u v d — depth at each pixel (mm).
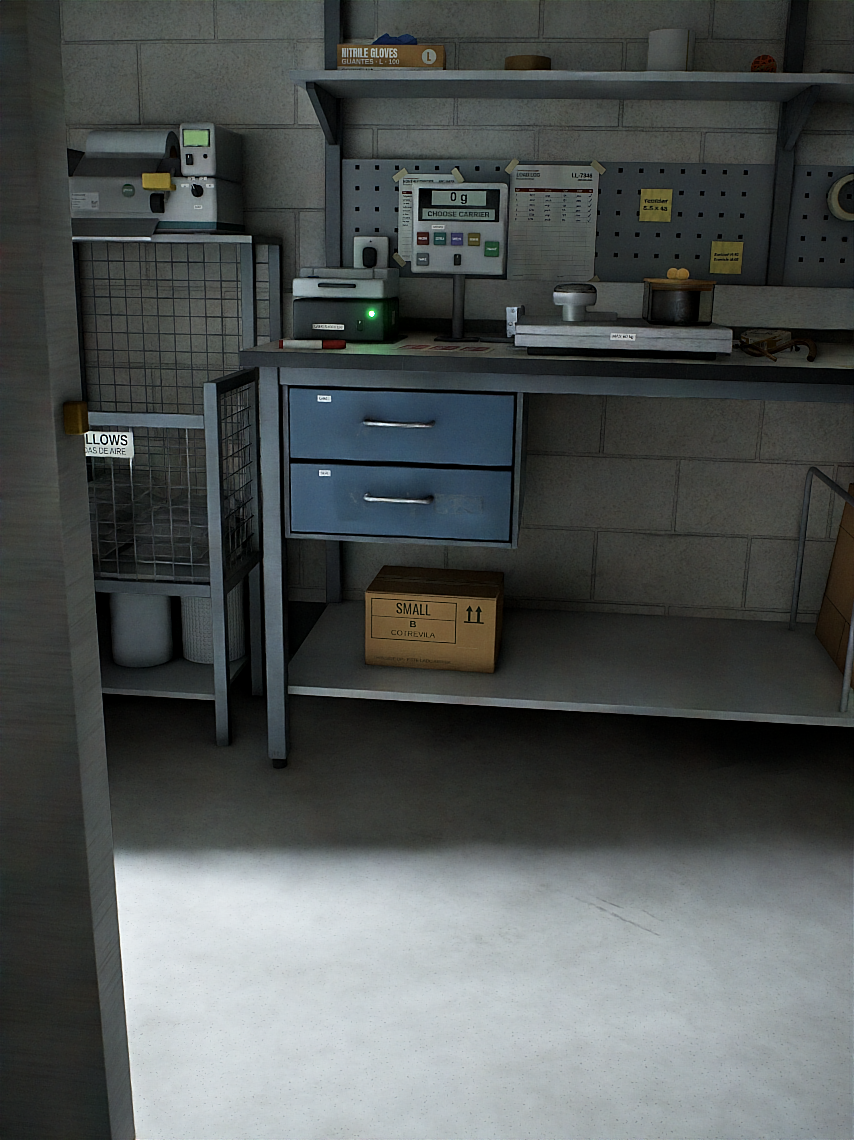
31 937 773
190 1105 1463
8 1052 803
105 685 2593
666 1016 1658
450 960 1784
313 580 3086
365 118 2740
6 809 746
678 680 2488
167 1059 1548
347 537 2288
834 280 2673
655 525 2937
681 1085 1516
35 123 623
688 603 2984
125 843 2120
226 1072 1525
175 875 2014
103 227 2557
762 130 2648
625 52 2635
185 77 2760
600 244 2712
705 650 2685
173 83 2767
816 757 2549
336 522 2271
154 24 2733
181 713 2730
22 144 625
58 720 723
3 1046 802
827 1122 1451
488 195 2396
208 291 2900
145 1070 1525
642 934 1863
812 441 2832
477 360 2118
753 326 2690
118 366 2982
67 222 671
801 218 2643
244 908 1916
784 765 2505
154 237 2561
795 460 2852
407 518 2252
